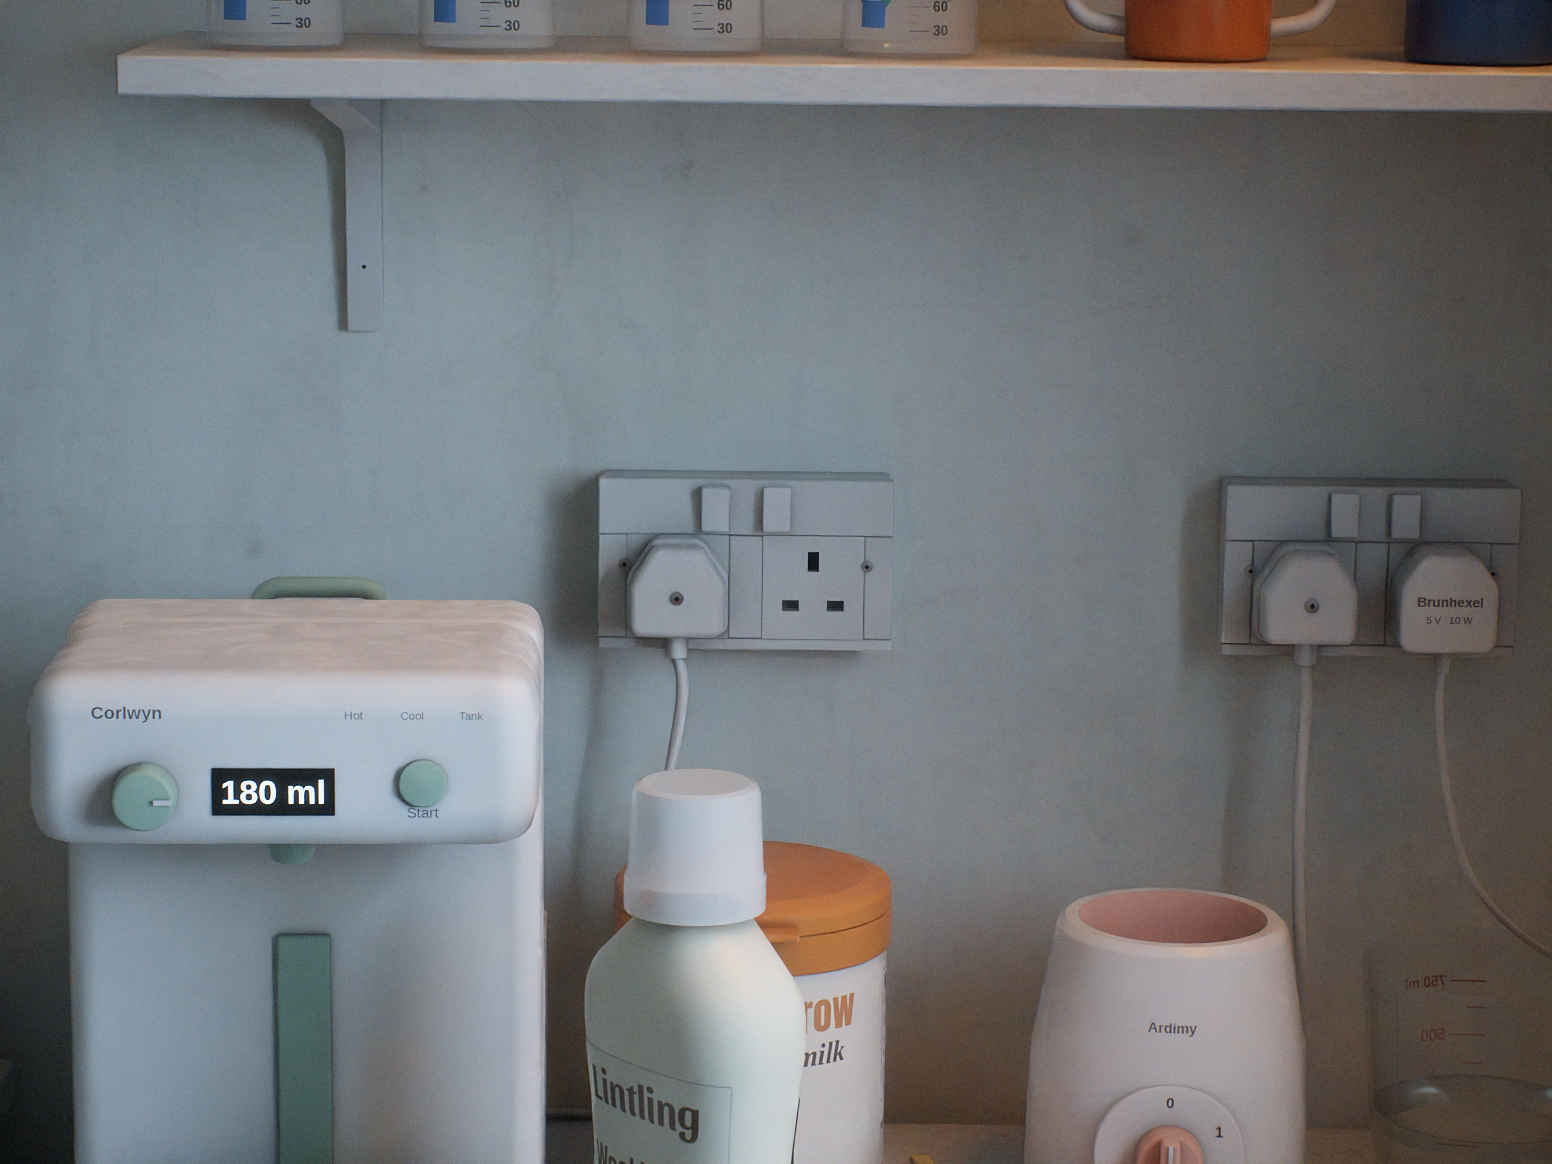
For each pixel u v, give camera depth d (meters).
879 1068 1.830
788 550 1.904
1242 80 1.695
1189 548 1.939
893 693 1.953
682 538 1.892
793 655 1.949
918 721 1.956
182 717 1.570
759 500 1.899
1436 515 1.902
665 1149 1.555
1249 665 1.951
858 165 1.900
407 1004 1.709
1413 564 1.882
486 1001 1.711
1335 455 1.930
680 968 1.541
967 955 1.980
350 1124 1.719
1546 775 1.964
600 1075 1.581
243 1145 1.719
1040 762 1.960
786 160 1.899
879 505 1.900
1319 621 1.881
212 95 1.693
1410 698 1.955
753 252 1.908
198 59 1.690
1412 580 1.874
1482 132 1.899
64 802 1.574
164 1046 1.708
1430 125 1.898
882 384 1.922
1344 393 1.924
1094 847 1.969
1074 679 1.952
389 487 1.930
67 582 1.939
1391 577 1.908
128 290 1.910
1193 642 1.949
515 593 1.941
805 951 1.775
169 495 1.930
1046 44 1.861
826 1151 1.803
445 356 1.917
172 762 1.573
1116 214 1.906
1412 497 1.894
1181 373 1.922
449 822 1.584
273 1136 1.719
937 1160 1.921
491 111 1.894
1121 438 1.928
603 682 1.951
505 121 1.895
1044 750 1.959
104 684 1.571
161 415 1.922
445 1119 1.721
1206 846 1.970
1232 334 1.918
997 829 1.967
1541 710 1.957
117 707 1.569
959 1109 1.996
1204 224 1.907
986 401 1.924
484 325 1.914
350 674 1.582
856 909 1.789
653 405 1.923
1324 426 1.927
